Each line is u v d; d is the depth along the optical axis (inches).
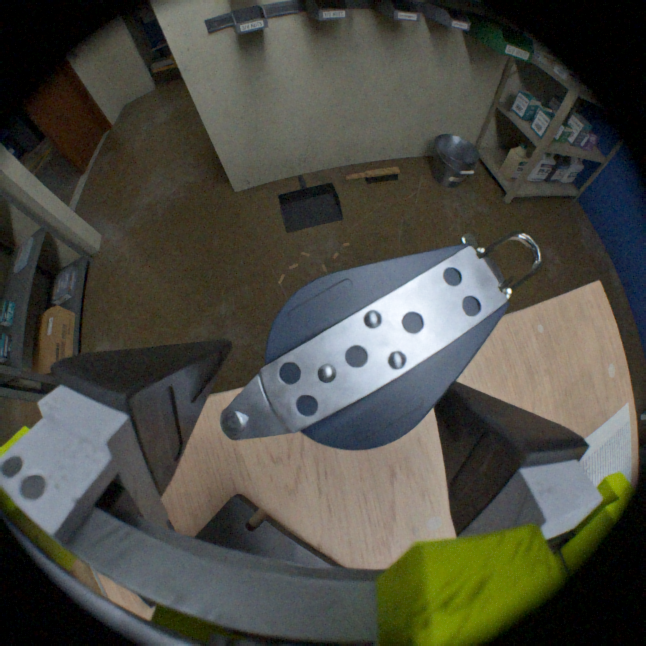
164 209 59.20
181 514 6.28
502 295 2.91
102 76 68.28
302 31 25.06
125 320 50.91
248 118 40.07
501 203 51.24
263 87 34.43
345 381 3.07
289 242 52.01
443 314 3.01
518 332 6.94
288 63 30.71
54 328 41.65
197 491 6.49
